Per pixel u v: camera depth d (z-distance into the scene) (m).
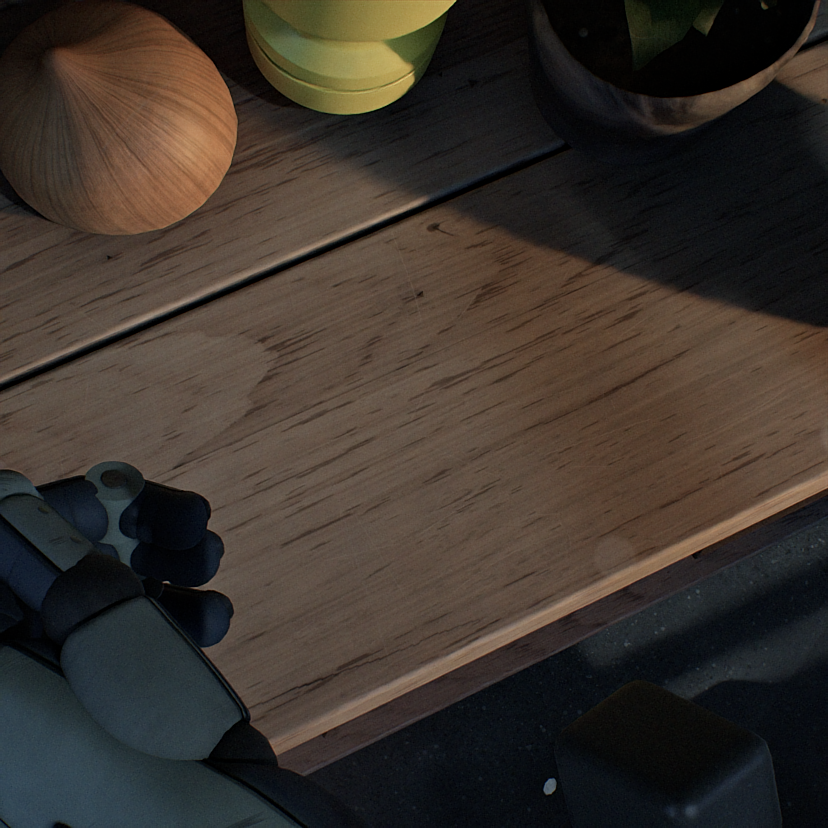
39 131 0.558
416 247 0.609
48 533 0.337
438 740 1.365
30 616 0.349
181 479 0.579
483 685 1.208
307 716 0.563
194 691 0.322
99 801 0.316
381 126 0.620
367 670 0.569
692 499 0.595
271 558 0.575
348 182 0.613
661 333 0.609
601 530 0.589
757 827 0.241
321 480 0.584
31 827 0.328
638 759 0.240
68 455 0.578
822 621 1.419
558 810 1.359
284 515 0.580
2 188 0.600
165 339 0.591
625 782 0.239
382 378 0.595
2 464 0.575
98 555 0.338
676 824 0.233
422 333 0.601
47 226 0.598
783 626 1.415
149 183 0.562
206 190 0.578
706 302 0.614
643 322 0.610
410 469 0.588
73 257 0.596
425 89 0.625
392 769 1.355
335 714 0.565
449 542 0.583
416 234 0.610
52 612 0.332
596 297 0.611
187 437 0.583
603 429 0.598
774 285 0.618
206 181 0.574
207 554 0.384
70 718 0.322
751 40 0.578
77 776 0.318
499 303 0.606
